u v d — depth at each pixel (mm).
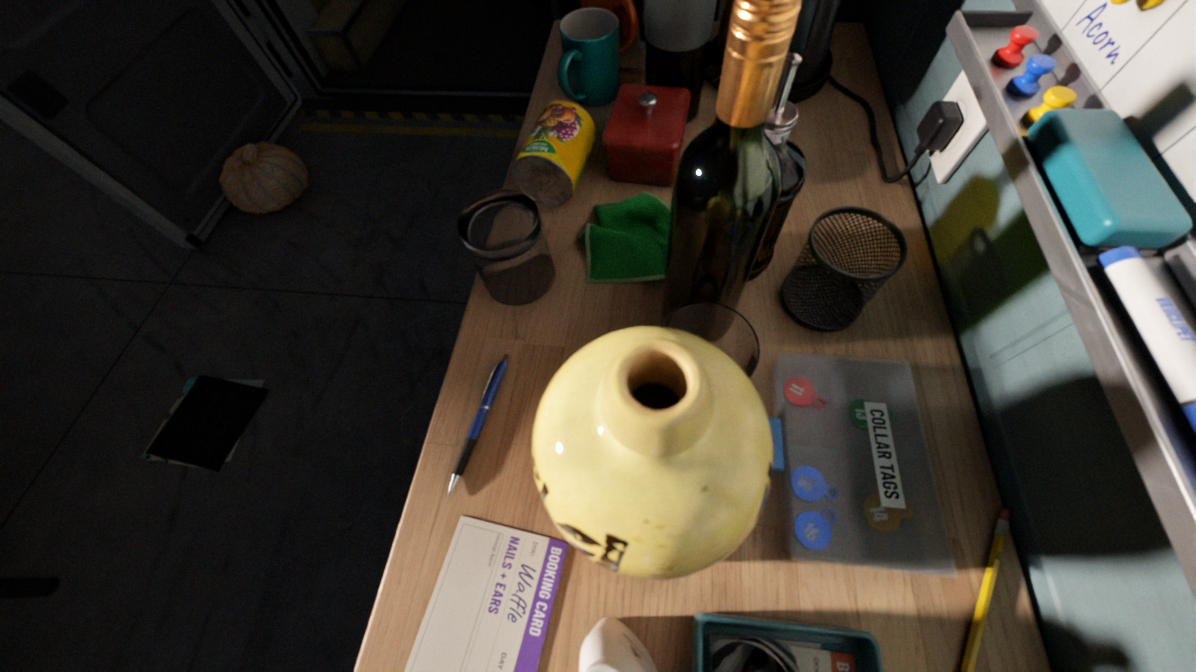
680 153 598
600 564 216
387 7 2399
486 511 392
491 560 372
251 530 1225
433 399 1385
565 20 597
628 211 514
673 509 187
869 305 474
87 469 1328
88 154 1354
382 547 1190
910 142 572
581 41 568
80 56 1317
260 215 1798
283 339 1514
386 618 357
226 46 1744
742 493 196
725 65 236
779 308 477
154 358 1501
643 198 516
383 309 1554
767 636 335
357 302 1573
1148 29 279
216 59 1711
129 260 1715
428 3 2541
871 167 570
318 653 1083
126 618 1137
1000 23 373
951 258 479
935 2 539
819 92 646
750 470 199
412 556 378
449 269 1625
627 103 549
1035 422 358
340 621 1113
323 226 1754
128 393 1442
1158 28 273
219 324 1555
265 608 1134
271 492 1272
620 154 537
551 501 211
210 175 1716
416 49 2322
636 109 542
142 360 1499
